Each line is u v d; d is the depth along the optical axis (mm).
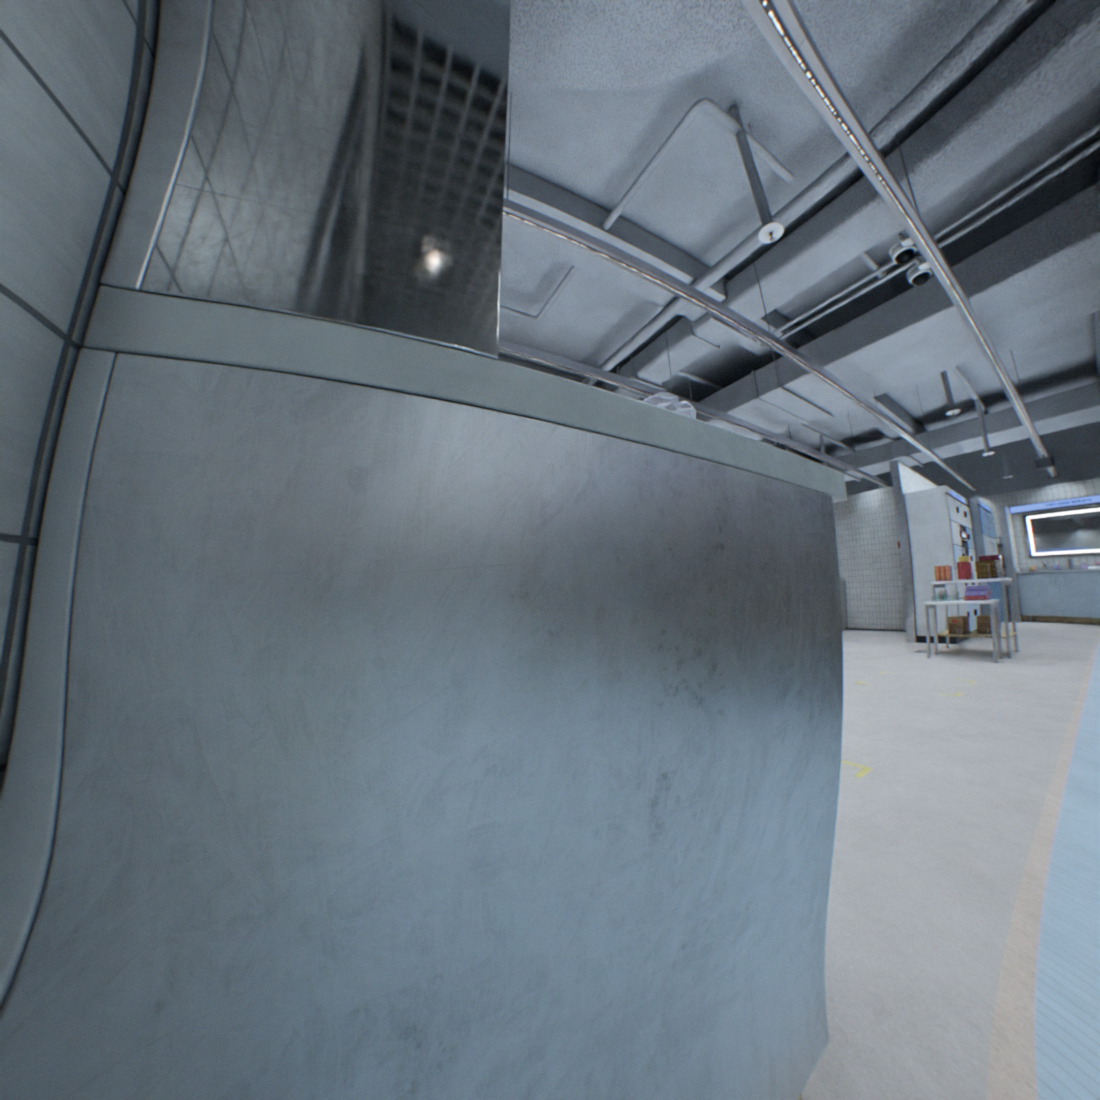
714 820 289
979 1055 415
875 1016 435
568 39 1107
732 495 338
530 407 254
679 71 1182
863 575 5595
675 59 1148
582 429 274
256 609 174
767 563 352
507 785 218
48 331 131
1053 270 1898
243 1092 139
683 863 270
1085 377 3994
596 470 272
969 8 1483
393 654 200
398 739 195
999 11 1327
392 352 217
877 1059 399
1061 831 761
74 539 140
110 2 154
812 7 1433
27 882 120
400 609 204
